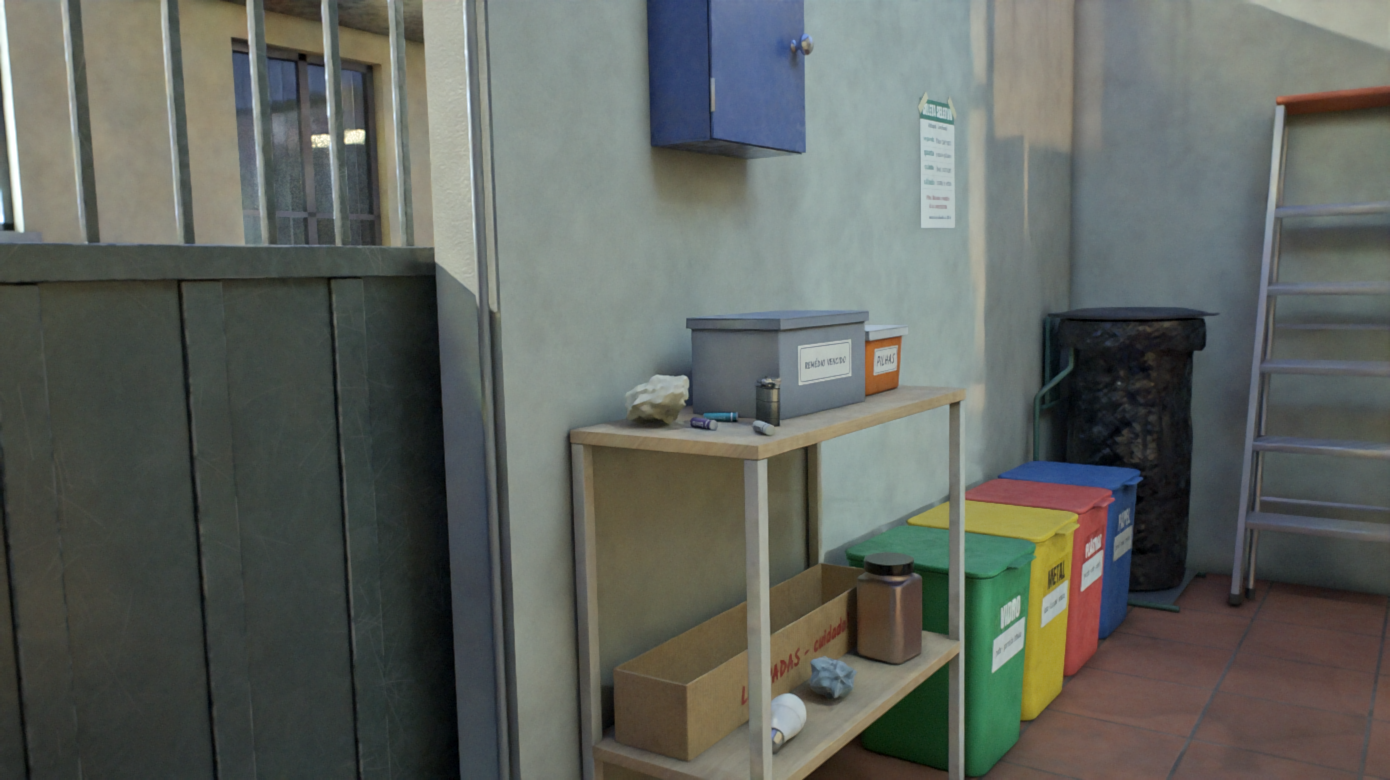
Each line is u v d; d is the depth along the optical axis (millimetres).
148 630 1206
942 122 2595
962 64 2689
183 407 1229
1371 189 3050
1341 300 3119
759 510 1353
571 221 1512
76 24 1114
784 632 1712
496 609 1442
